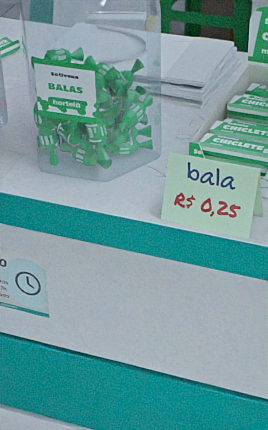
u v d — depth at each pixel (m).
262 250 0.826
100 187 0.898
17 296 0.996
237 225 0.833
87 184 0.903
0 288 0.998
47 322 1.002
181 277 0.902
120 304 0.950
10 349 1.047
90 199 0.884
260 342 0.913
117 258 0.917
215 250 0.845
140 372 0.995
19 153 0.946
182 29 3.750
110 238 0.880
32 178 0.913
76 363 1.022
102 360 1.009
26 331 1.022
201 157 0.875
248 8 3.215
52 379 1.050
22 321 1.015
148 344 0.968
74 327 0.992
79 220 0.881
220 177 0.824
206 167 0.826
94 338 0.991
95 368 1.016
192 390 0.982
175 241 0.855
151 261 0.904
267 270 0.837
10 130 0.979
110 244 0.884
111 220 0.868
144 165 0.923
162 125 0.976
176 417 1.014
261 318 0.896
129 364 1.004
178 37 1.076
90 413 1.060
